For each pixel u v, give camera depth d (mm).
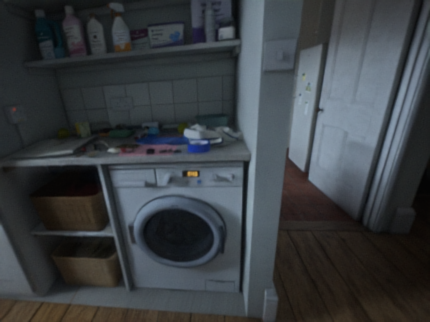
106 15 1351
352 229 1713
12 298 1371
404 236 1607
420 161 1443
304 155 2597
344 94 1857
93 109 1580
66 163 1023
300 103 2669
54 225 1238
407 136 1378
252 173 891
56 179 1404
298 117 2741
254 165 846
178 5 1284
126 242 1230
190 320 1182
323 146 2227
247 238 1065
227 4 1122
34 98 1335
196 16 1165
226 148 980
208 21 1090
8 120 1155
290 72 699
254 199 888
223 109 1465
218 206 1065
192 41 1345
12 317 1254
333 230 1719
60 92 1563
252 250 987
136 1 1282
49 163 1035
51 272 1436
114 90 1509
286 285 1310
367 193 1698
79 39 1250
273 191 864
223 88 1415
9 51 1176
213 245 1109
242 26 1040
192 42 1347
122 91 1505
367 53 1605
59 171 1538
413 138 1396
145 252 1179
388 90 1431
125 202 1126
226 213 1074
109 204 1119
